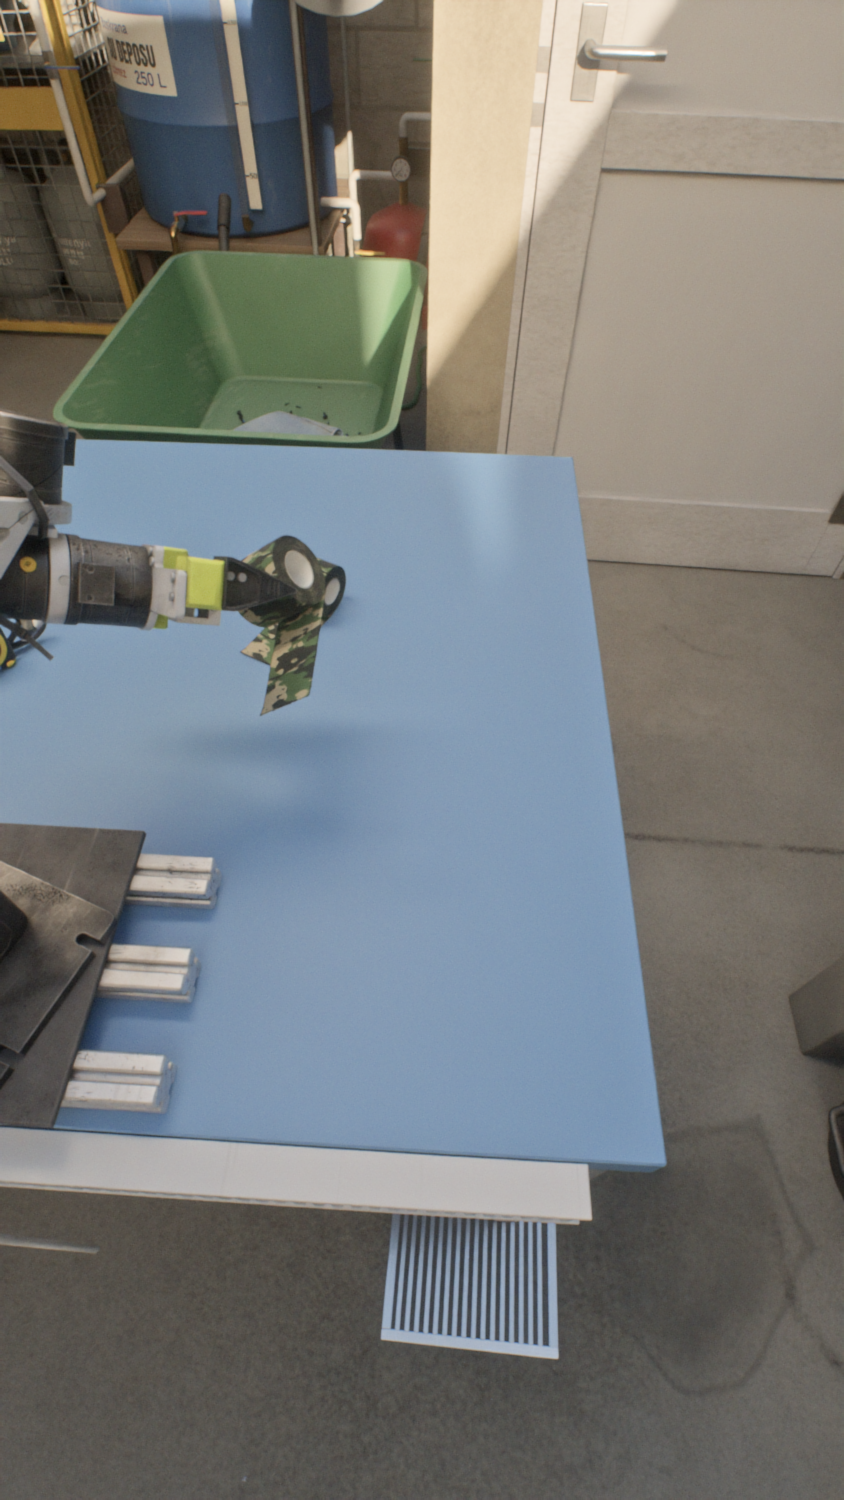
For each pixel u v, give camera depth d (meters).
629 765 1.545
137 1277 1.004
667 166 1.256
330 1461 0.893
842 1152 0.958
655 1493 0.877
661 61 1.108
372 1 1.298
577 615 0.752
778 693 1.672
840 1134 0.972
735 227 1.328
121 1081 0.454
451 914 0.552
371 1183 0.446
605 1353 0.959
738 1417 0.921
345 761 0.637
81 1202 1.057
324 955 0.531
